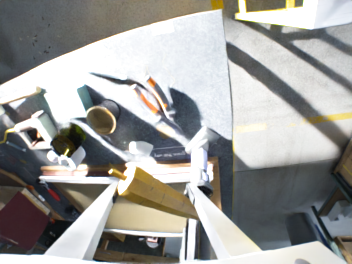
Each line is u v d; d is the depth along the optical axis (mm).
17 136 620
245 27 996
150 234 846
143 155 570
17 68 1359
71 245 74
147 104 426
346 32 890
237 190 1981
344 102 1160
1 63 1342
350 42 917
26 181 860
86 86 443
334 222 2307
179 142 517
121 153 579
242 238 89
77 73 422
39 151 653
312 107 1238
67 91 401
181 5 973
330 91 1131
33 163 721
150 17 1038
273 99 1260
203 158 420
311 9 278
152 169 571
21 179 857
